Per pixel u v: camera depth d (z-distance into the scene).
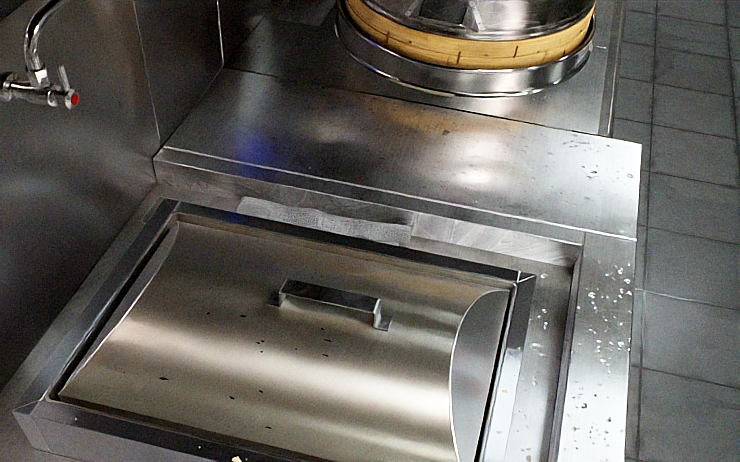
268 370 1.008
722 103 3.064
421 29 1.575
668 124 2.942
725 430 2.003
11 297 1.112
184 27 1.435
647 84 3.128
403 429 0.978
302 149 1.486
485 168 1.479
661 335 2.213
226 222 1.273
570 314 1.272
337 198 1.402
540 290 1.352
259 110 1.566
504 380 1.085
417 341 1.028
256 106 1.574
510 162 1.497
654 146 2.840
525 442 1.139
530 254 1.394
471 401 1.029
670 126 2.934
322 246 1.258
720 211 2.607
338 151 1.489
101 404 1.023
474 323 1.087
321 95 1.615
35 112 1.054
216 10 1.555
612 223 1.392
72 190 1.197
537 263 1.398
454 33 1.561
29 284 1.148
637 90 3.093
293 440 0.992
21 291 1.133
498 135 1.555
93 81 1.176
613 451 1.066
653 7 3.589
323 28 1.803
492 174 1.468
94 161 1.239
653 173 2.729
